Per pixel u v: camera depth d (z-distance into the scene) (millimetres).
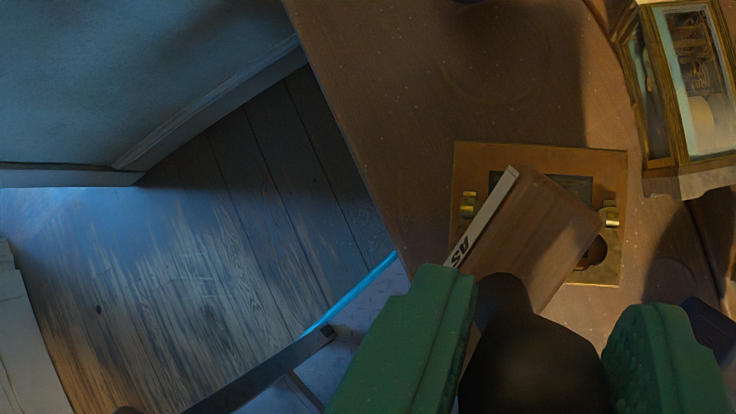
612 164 193
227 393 639
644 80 279
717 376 56
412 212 337
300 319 1205
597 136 299
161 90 971
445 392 63
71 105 820
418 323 70
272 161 1209
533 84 309
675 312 72
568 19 299
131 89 898
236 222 1246
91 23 636
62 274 1486
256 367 736
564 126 305
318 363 1039
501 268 120
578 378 70
